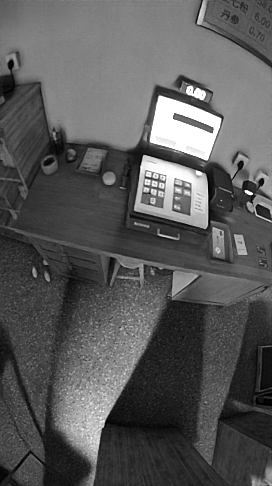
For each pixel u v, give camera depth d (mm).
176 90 691
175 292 1397
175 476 505
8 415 854
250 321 1649
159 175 766
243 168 932
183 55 547
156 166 780
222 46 470
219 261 821
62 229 755
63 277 1525
